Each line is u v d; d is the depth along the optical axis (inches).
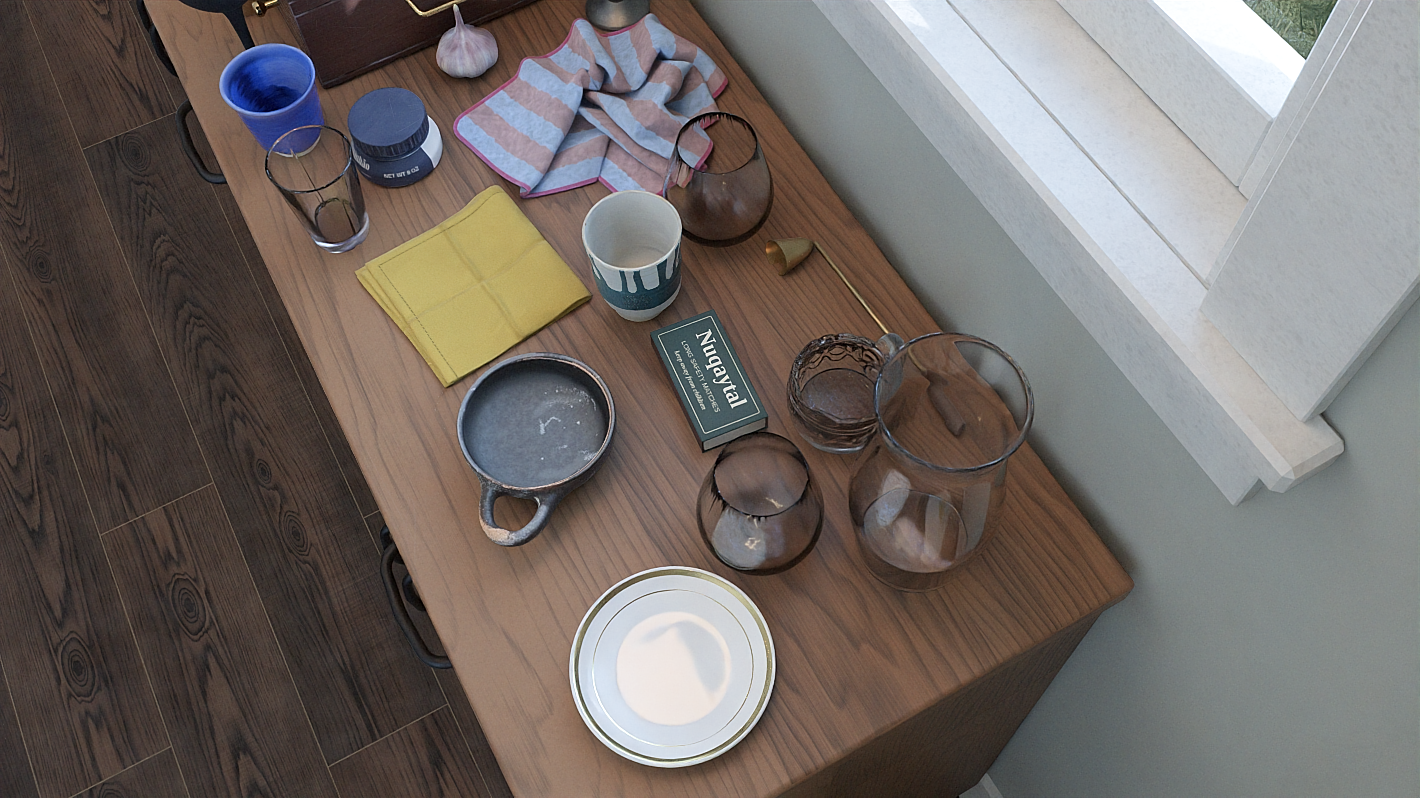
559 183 45.41
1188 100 30.72
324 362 42.16
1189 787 42.61
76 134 91.68
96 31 96.67
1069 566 38.16
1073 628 38.16
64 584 74.74
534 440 39.99
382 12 46.40
